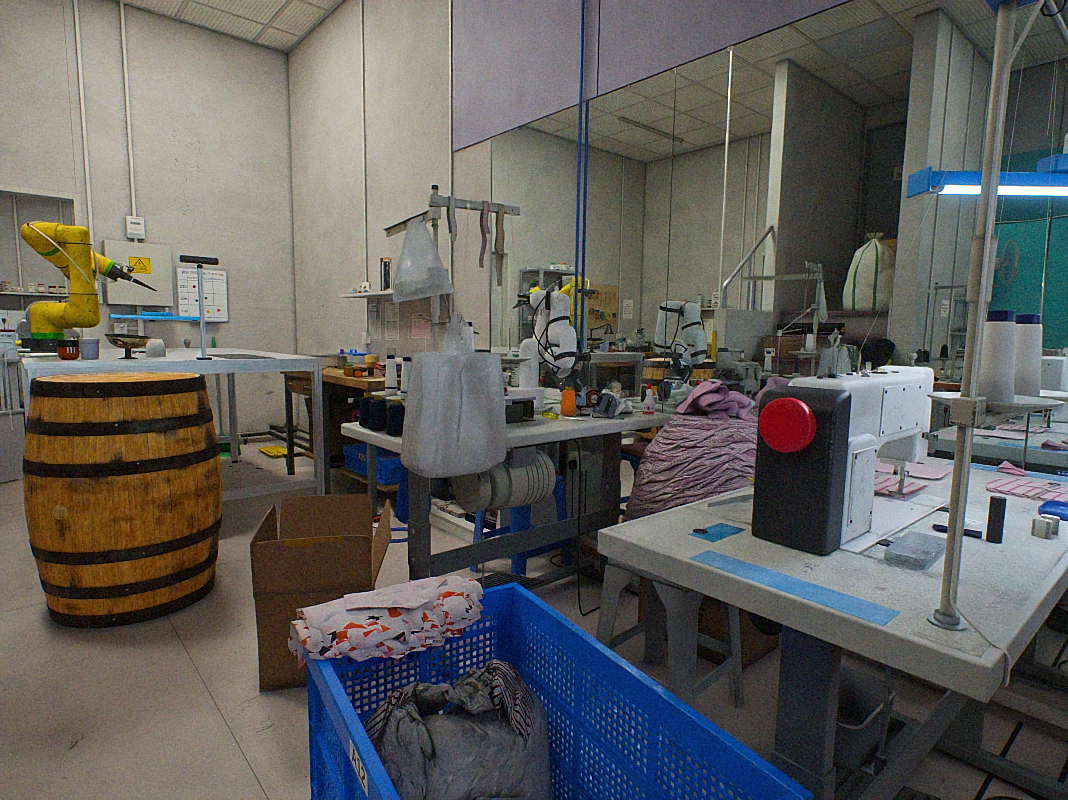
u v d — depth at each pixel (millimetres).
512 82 3246
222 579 2631
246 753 1561
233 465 4791
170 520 2238
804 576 840
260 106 5525
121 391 2127
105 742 1593
